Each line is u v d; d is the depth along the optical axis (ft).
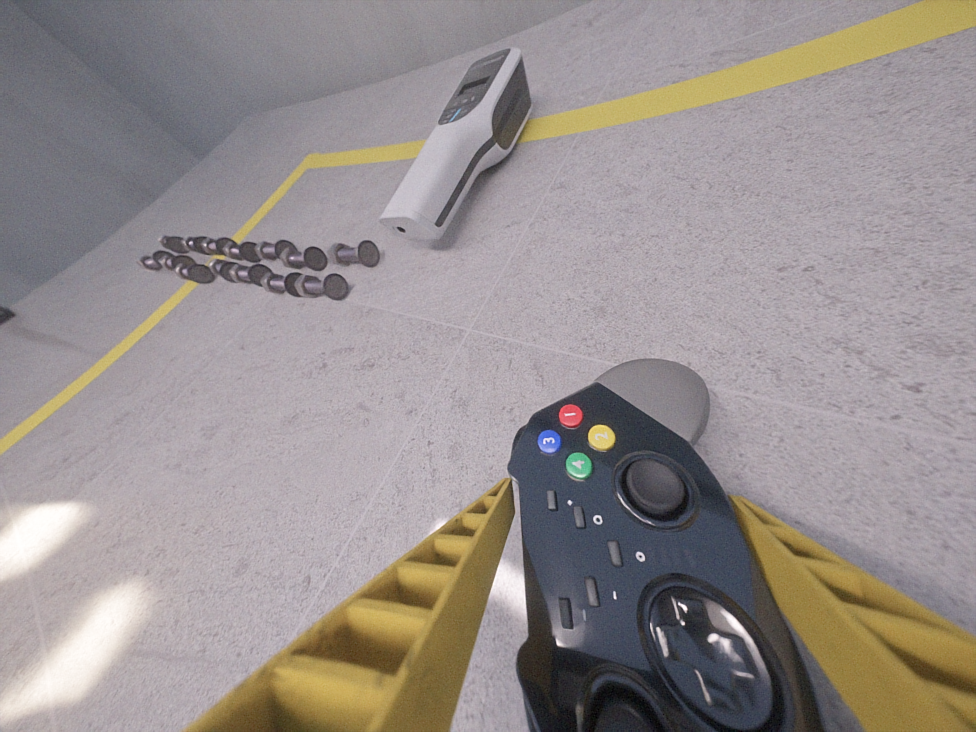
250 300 1.373
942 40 0.705
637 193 0.819
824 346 0.520
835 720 0.377
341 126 2.025
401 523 0.637
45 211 4.047
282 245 1.356
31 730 0.745
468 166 0.976
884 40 0.753
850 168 0.645
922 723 0.215
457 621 0.288
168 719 0.644
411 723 0.222
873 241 0.570
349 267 1.208
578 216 0.863
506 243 0.927
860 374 0.490
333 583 0.635
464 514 0.400
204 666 0.662
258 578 0.705
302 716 0.237
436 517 0.615
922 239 0.550
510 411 0.661
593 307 0.706
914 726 0.221
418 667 0.231
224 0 2.491
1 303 3.994
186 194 2.545
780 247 0.618
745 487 0.470
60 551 0.987
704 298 0.622
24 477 1.255
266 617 0.657
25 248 4.012
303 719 0.237
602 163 0.927
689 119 0.871
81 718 0.714
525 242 0.897
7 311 2.306
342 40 2.258
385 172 1.488
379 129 1.764
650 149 0.876
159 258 1.822
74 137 4.097
